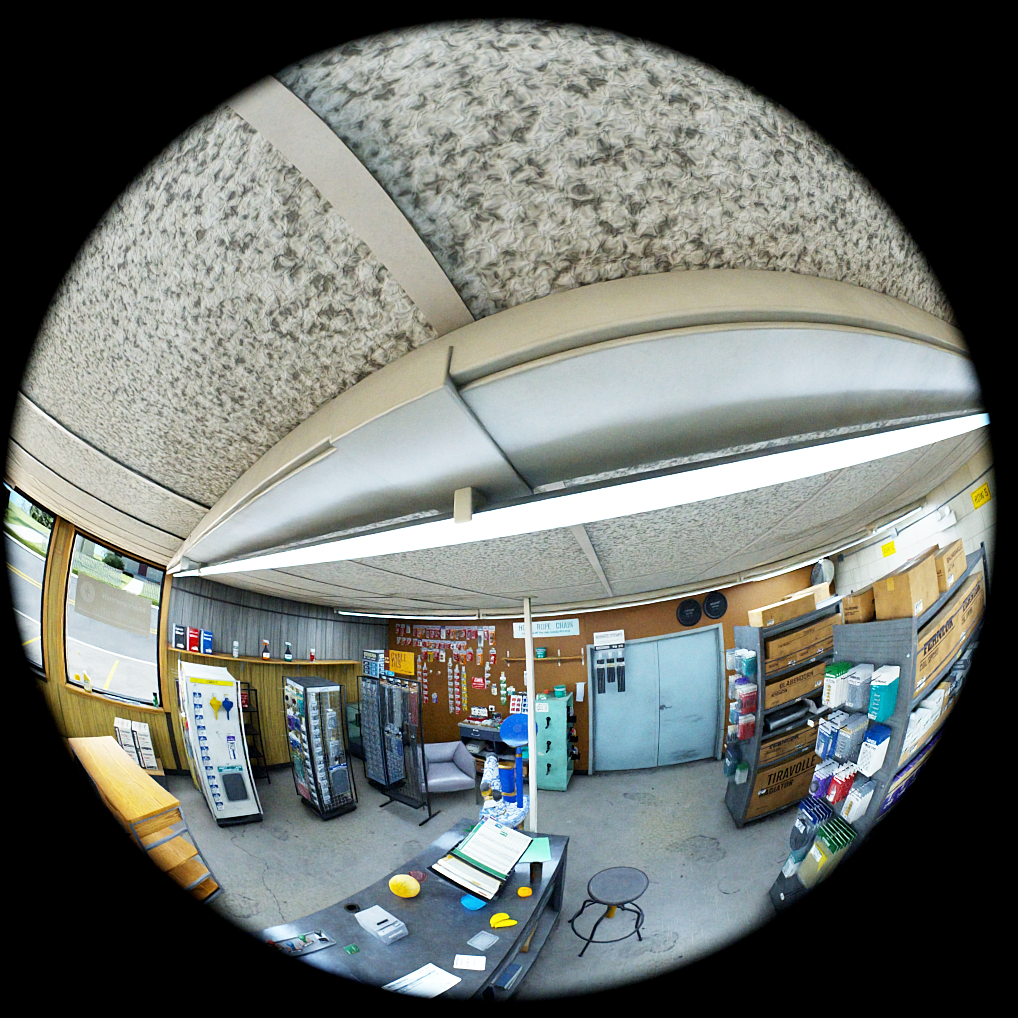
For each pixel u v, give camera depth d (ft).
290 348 0.450
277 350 0.443
